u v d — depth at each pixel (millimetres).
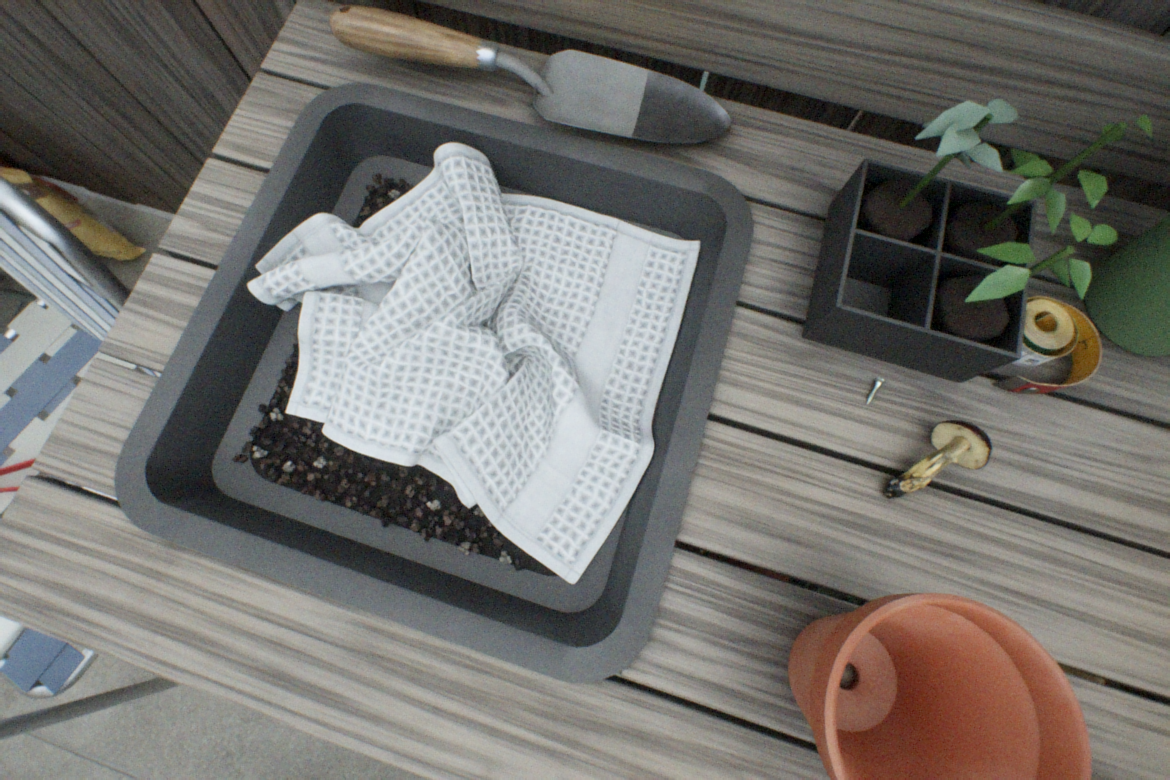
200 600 331
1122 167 398
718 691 316
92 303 551
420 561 375
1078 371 358
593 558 378
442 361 371
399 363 365
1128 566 332
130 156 1093
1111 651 320
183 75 768
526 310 397
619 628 322
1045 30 331
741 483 347
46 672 723
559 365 365
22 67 888
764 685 316
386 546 378
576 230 434
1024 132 396
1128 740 307
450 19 538
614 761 307
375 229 432
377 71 435
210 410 384
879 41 367
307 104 422
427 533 380
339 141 437
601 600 362
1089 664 318
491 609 336
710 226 411
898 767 271
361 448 381
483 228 399
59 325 871
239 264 386
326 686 318
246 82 737
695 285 415
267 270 400
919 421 357
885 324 323
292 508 386
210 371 378
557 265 425
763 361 368
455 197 400
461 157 400
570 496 386
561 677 315
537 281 422
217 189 407
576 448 369
